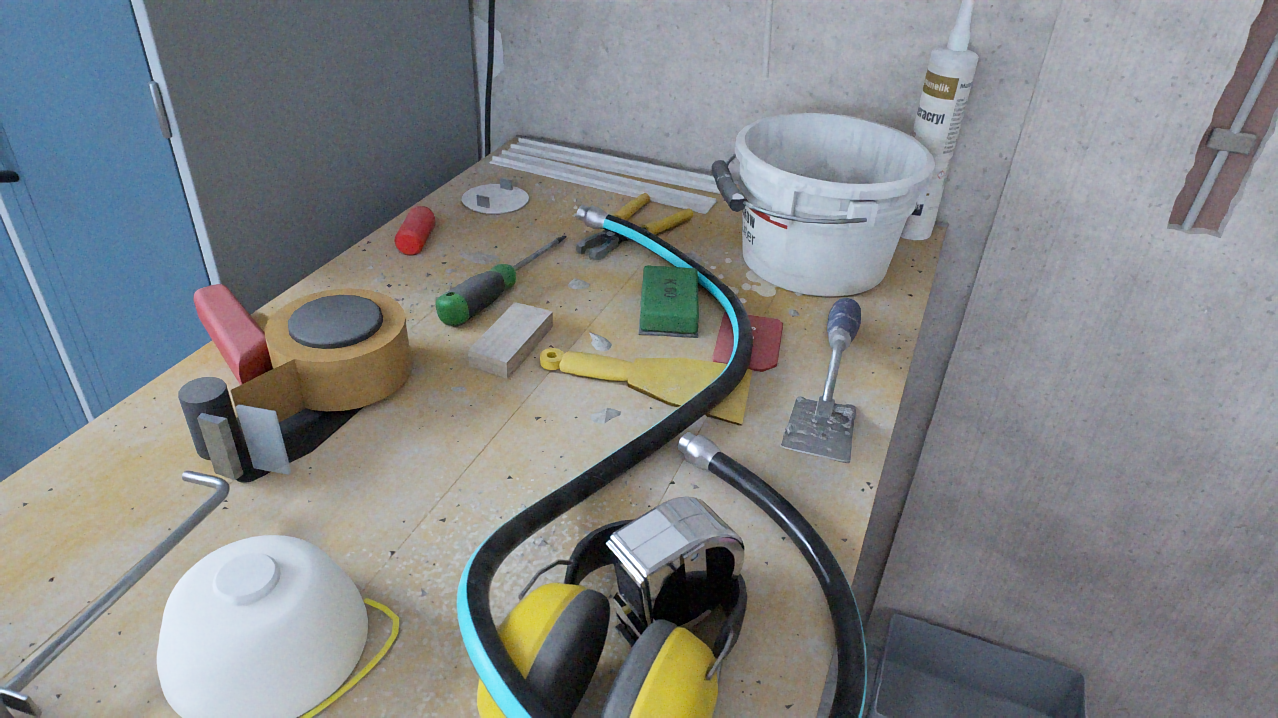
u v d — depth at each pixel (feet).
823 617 1.890
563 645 1.477
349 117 3.277
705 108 3.697
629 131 3.890
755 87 3.568
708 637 1.833
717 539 1.671
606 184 3.623
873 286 3.040
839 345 2.474
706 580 1.709
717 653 1.701
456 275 2.991
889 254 2.986
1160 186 3.147
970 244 3.578
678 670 1.465
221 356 2.549
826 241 2.835
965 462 4.089
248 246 2.965
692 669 1.478
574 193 3.572
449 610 1.856
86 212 2.957
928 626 4.639
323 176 3.226
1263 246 3.124
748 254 3.093
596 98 3.865
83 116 2.706
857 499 2.193
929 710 4.643
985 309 3.648
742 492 2.145
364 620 1.782
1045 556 4.203
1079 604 4.279
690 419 2.331
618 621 1.798
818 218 2.787
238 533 2.002
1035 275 3.492
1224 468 3.624
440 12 3.639
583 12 3.675
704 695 1.476
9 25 2.614
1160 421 3.620
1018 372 3.744
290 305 2.442
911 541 4.468
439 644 1.786
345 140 3.289
